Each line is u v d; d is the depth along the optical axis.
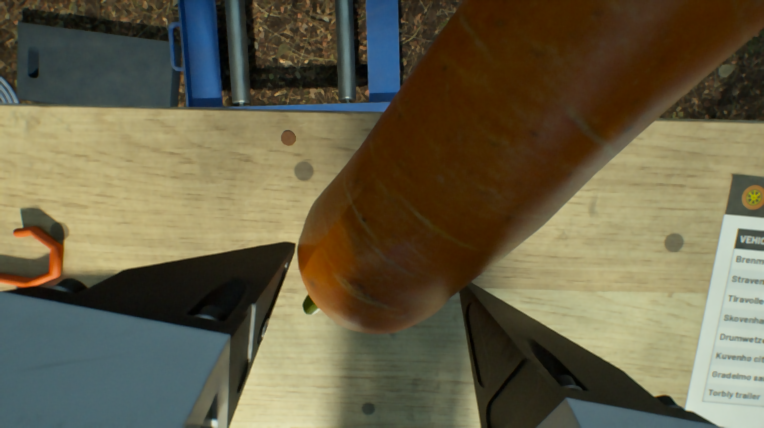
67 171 0.198
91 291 0.063
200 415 0.052
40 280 0.199
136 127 0.195
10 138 0.196
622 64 0.051
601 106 0.055
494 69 0.058
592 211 0.200
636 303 0.206
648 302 0.206
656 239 0.202
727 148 0.196
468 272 0.088
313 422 0.214
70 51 0.938
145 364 0.051
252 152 0.197
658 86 0.054
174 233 0.202
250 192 0.199
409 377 0.211
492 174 0.065
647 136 0.196
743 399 0.212
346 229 0.087
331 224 0.092
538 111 0.057
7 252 0.203
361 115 0.194
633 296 0.206
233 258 0.095
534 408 0.075
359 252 0.086
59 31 0.933
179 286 0.073
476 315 0.115
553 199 0.071
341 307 0.099
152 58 0.940
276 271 0.094
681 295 0.205
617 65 0.051
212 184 0.199
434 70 0.068
